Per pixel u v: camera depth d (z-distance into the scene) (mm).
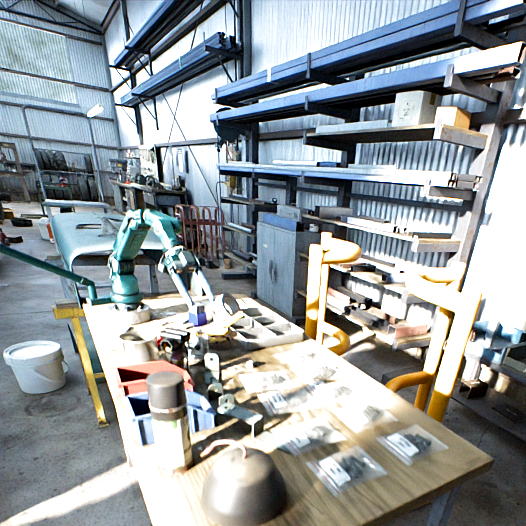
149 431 789
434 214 3111
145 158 10128
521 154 2445
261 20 4554
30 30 10997
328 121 3937
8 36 10820
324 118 3978
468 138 2316
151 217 1120
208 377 1083
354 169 2874
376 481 767
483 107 2589
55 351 2436
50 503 1692
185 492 692
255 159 5090
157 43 7845
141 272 5547
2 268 5038
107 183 13620
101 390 2570
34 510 1651
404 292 2676
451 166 2893
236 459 629
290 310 4158
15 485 1765
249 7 4669
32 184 12548
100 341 1242
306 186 4513
